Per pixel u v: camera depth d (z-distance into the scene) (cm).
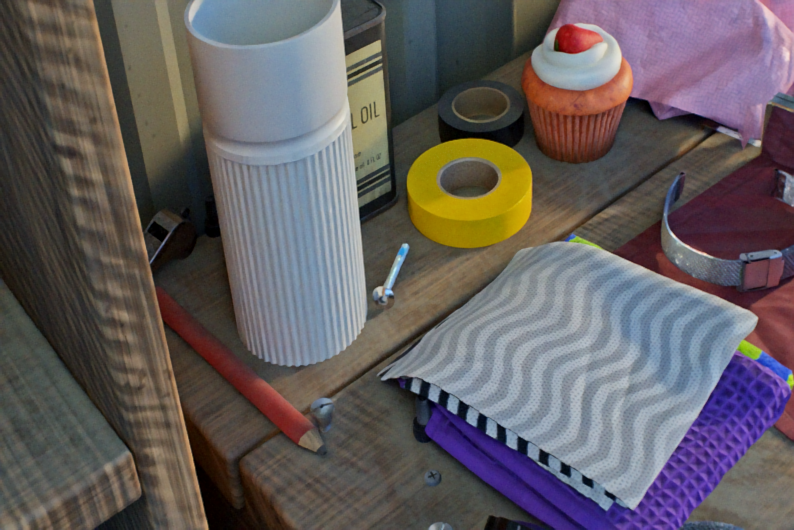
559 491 53.2
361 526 55.5
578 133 74.4
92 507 38.8
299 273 60.6
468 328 61.4
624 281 62.0
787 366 61.0
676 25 79.3
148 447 39.7
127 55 68.9
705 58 78.2
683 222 70.6
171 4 70.0
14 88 33.8
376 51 67.8
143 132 71.9
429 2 79.8
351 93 68.0
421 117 81.8
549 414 55.8
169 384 39.2
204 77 55.4
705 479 52.8
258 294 61.9
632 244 69.5
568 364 58.2
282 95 54.7
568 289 62.3
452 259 69.9
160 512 41.4
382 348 64.6
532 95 74.3
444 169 73.6
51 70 31.5
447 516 55.6
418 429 58.8
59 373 42.2
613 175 75.0
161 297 68.2
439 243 71.1
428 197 71.4
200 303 68.7
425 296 67.6
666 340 58.6
